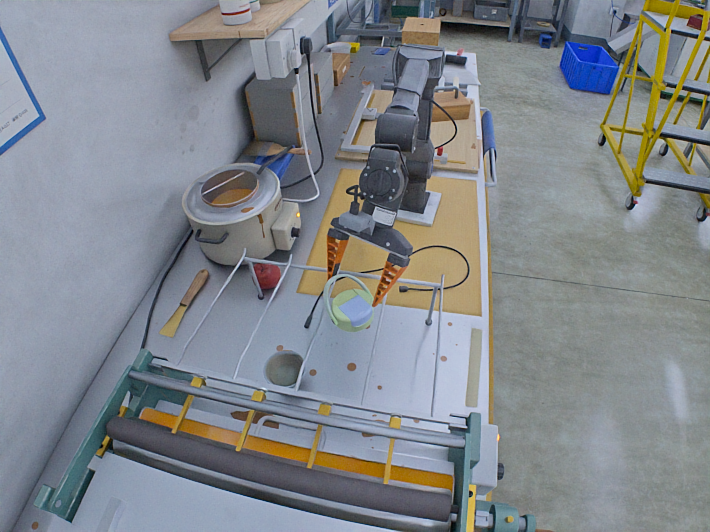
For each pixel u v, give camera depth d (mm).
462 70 1739
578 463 1342
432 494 428
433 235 1011
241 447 503
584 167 2602
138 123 805
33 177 573
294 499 459
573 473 1319
